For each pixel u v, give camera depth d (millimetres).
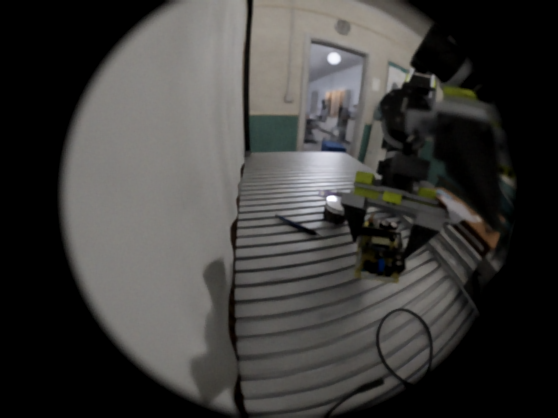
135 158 60
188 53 88
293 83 1773
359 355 143
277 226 395
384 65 1700
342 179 664
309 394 97
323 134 6321
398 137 157
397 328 169
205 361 70
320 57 4135
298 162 819
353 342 164
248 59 625
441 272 246
